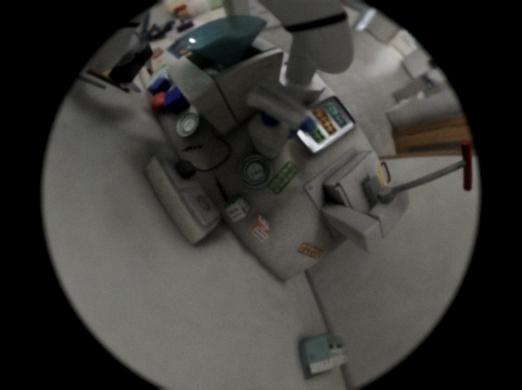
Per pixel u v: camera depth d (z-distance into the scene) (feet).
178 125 1.068
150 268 0.334
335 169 1.142
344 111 1.039
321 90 0.821
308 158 1.160
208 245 0.817
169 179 0.638
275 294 1.034
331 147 1.134
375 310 0.752
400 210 0.506
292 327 0.723
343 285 1.697
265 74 0.560
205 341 0.239
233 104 0.721
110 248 0.203
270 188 1.209
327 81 3.414
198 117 1.041
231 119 0.898
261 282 1.024
